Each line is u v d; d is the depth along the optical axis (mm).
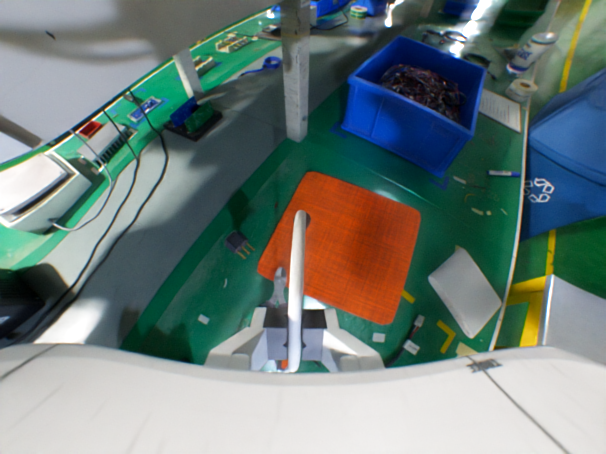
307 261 482
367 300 450
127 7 149
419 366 60
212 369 58
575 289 410
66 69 139
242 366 69
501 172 576
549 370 53
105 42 148
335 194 545
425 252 492
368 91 495
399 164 587
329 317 100
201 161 590
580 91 751
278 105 677
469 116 488
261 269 474
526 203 1004
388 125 544
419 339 419
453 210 535
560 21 2854
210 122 630
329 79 741
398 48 647
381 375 58
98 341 402
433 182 566
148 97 730
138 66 175
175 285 460
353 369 69
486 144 640
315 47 852
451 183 568
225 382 53
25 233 503
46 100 139
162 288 456
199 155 598
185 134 609
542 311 401
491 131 670
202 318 434
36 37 127
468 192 558
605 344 368
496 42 986
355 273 472
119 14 147
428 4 1041
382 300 450
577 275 1257
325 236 503
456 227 517
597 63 2354
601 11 2864
